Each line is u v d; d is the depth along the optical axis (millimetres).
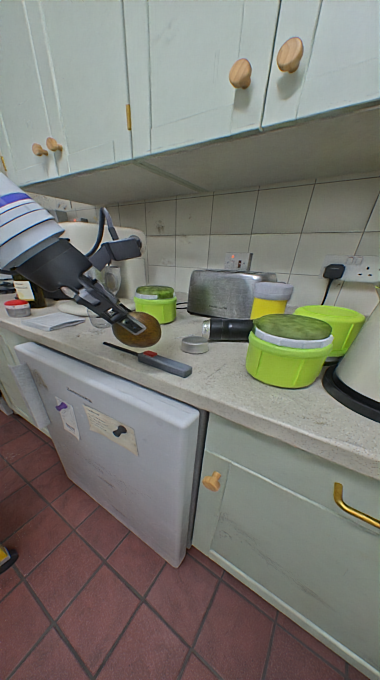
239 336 530
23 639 567
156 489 496
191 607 625
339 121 363
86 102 546
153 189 784
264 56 353
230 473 426
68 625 589
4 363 928
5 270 254
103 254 284
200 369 420
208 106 423
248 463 387
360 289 677
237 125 406
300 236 700
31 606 619
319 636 506
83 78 525
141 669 530
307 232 687
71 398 536
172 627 592
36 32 532
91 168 611
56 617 602
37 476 976
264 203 714
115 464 567
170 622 599
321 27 317
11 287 1393
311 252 703
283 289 538
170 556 645
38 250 244
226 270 781
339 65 322
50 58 544
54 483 948
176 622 599
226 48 377
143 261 865
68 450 748
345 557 368
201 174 623
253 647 564
